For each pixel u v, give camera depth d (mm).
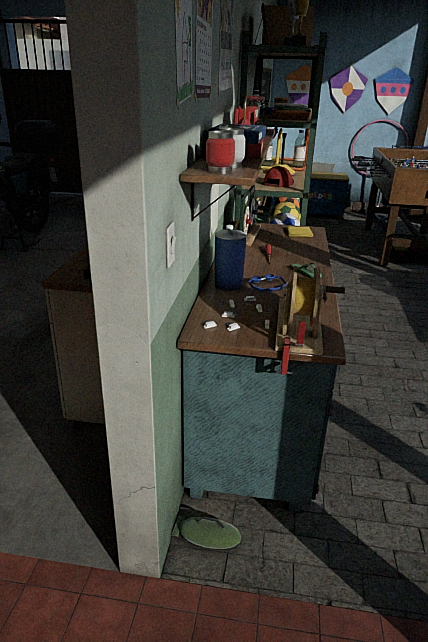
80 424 2440
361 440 2387
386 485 2129
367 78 5688
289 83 5837
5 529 1877
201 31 1542
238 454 1859
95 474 2142
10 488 2059
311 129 2662
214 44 1803
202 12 1530
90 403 2278
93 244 1177
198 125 1645
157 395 1413
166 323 1442
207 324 1678
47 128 4836
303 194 2823
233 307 1838
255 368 1675
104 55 986
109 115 1037
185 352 1690
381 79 5671
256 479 1902
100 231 1159
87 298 2026
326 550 1831
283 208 3285
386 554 1821
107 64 993
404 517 1976
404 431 2455
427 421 2531
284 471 1862
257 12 3314
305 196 2827
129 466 1491
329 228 5658
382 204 6296
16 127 4818
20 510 1959
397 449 2335
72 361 2184
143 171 1082
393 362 3044
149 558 1672
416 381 2861
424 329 3453
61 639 1521
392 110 5796
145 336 1272
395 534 1902
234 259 1915
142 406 1378
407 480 2158
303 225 2904
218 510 1985
